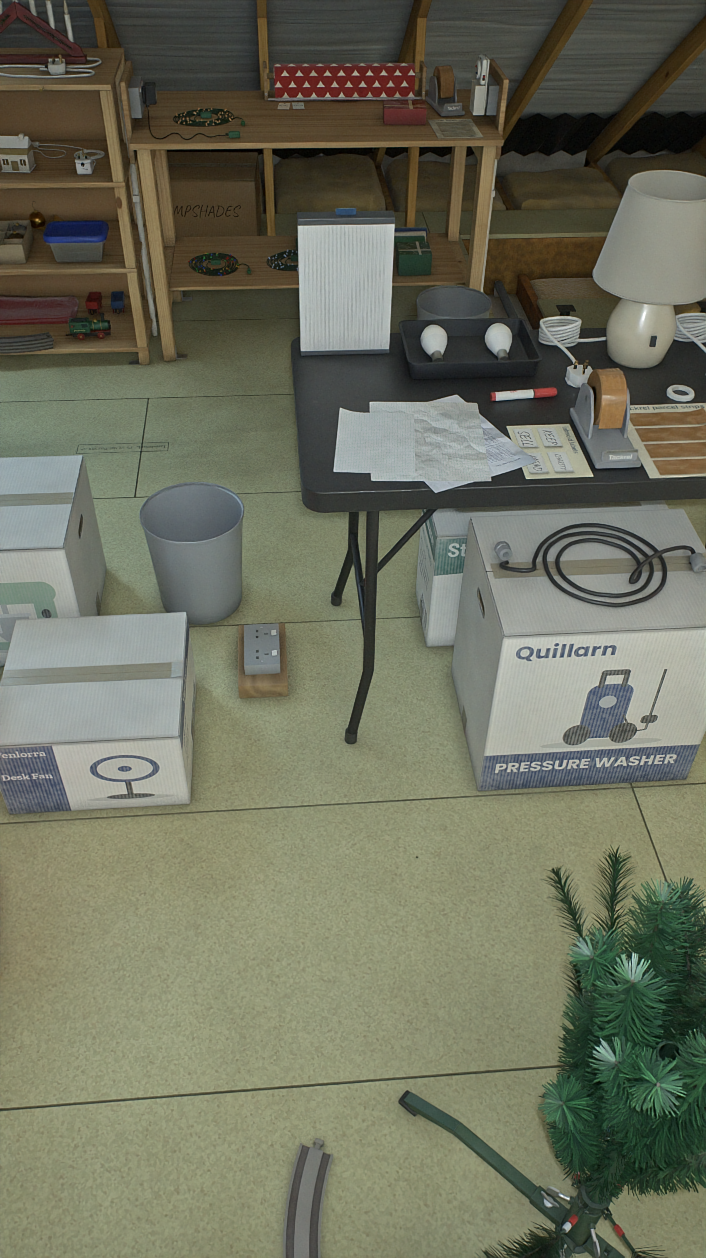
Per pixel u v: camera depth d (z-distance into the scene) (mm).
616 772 2157
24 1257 1500
